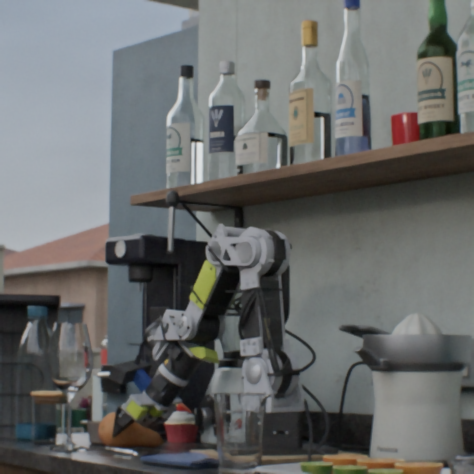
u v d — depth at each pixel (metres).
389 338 1.779
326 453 1.804
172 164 2.562
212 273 2.006
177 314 2.054
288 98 2.530
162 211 3.671
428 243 2.177
